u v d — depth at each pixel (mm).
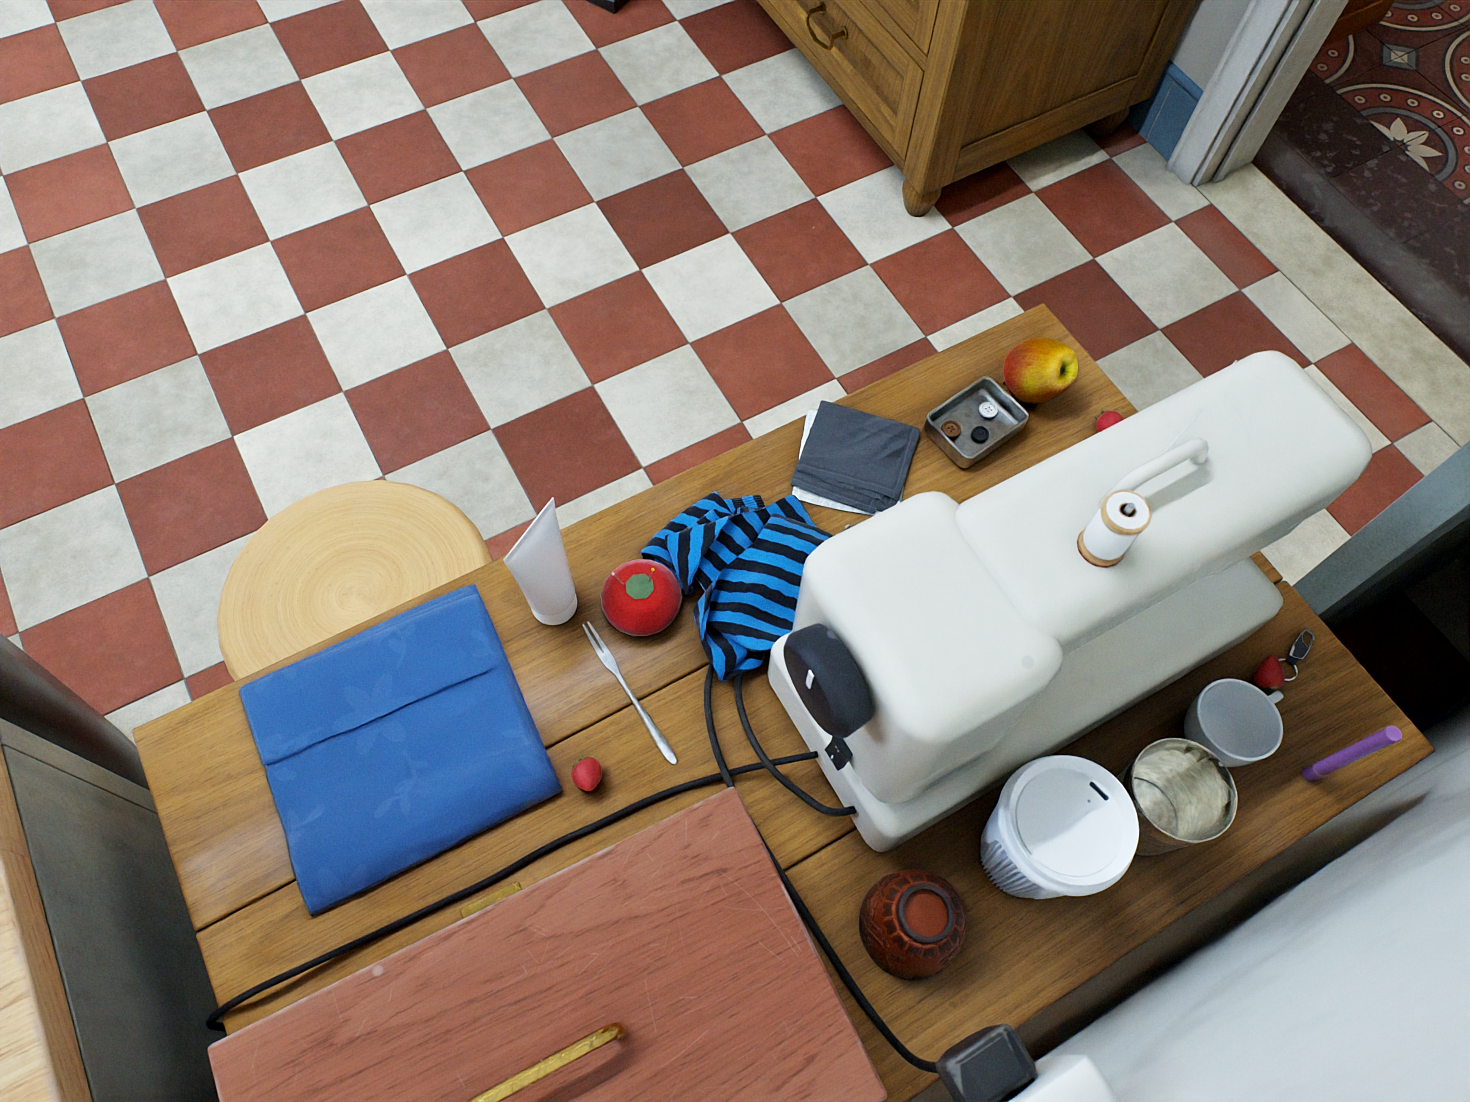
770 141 2186
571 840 794
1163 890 788
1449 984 414
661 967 629
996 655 580
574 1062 605
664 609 849
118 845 810
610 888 649
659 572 858
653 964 630
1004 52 1785
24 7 2307
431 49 2285
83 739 1302
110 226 2039
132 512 1762
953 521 619
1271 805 819
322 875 763
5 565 1714
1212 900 1068
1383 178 2175
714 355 1937
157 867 860
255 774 811
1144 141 2210
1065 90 1964
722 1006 620
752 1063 607
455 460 1823
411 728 826
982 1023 744
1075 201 2130
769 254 2049
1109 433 647
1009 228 2094
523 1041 610
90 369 1889
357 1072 601
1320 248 2086
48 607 1683
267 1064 602
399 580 1217
